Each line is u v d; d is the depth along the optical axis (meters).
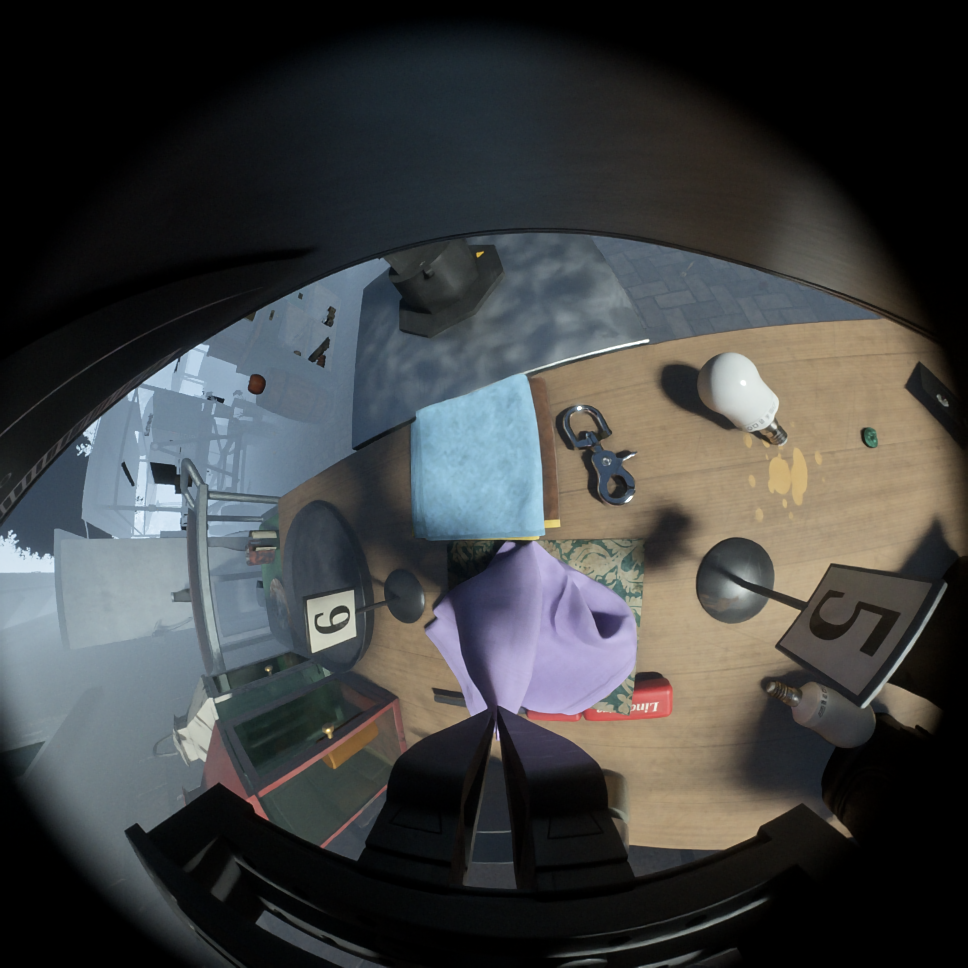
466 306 0.275
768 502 0.109
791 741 0.076
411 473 0.264
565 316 0.219
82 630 0.470
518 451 0.190
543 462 0.194
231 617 1.237
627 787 0.139
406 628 0.284
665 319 0.723
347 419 1.830
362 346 0.407
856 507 0.065
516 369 0.252
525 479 0.184
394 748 0.289
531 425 0.182
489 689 0.111
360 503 0.327
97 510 1.025
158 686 0.445
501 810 0.154
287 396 1.588
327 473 0.377
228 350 1.244
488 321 0.269
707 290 0.585
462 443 0.216
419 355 0.328
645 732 0.149
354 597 0.217
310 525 0.393
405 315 0.336
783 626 0.098
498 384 0.189
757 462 0.113
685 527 0.146
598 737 0.170
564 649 0.186
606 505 0.178
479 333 0.276
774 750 0.083
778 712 0.089
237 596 1.370
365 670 0.332
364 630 0.289
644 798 0.137
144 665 0.536
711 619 0.132
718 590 0.126
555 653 0.192
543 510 0.193
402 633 0.288
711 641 0.130
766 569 0.106
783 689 0.085
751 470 0.116
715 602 0.127
